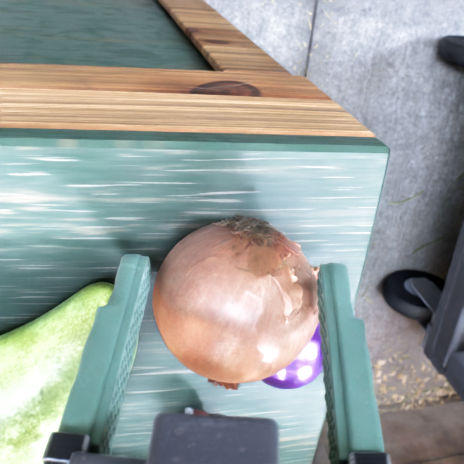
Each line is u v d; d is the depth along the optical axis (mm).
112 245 309
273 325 255
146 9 655
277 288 258
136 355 337
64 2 647
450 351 864
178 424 155
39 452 277
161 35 546
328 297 247
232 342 253
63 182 291
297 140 319
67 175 290
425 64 941
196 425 155
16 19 549
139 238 311
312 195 324
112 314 236
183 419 157
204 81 398
